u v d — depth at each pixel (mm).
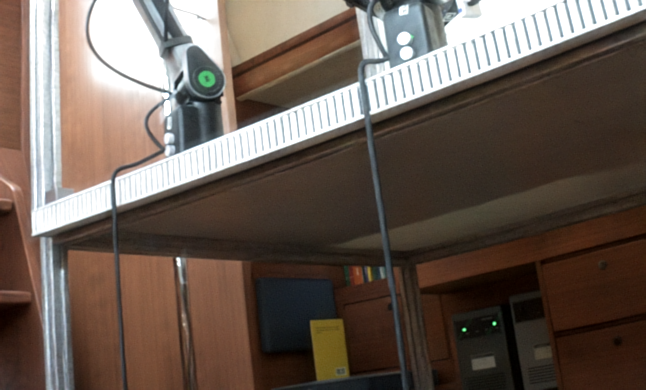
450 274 2619
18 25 2839
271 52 3349
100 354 2244
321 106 1093
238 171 1204
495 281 2798
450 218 1856
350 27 3099
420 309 2159
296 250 1926
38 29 1666
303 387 2860
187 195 1283
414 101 1009
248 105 3486
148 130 1356
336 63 3272
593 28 867
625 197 1849
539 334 2589
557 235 2415
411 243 2101
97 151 2455
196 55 1405
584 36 883
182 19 2329
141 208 1348
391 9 1164
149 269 2188
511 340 2685
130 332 2182
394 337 3161
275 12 3353
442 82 982
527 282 2756
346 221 1746
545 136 1326
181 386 2013
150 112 1386
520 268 2552
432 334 3056
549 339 2350
